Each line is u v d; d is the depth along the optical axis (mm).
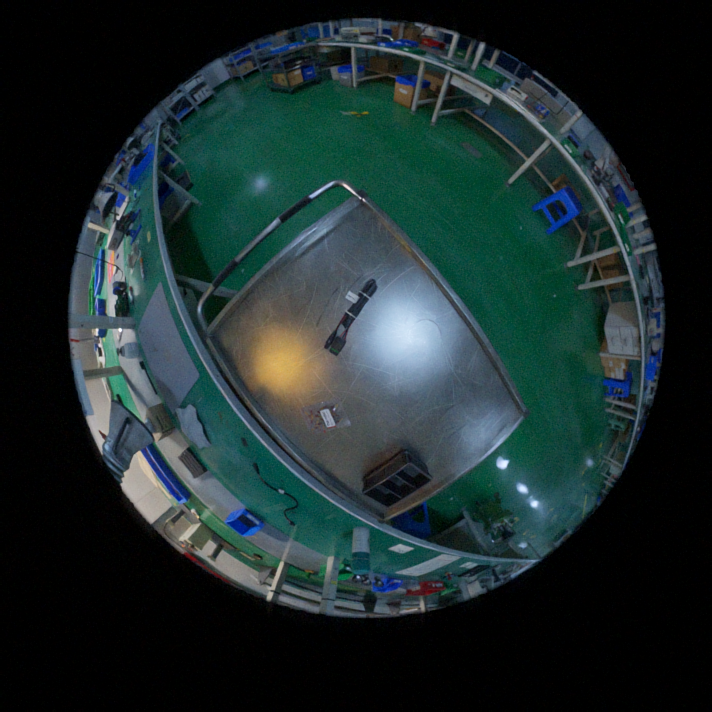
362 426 423
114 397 410
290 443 411
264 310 435
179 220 1256
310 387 427
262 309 435
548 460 1167
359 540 340
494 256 1256
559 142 491
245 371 428
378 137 1306
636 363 1198
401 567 383
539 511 1107
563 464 1154
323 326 433
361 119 1322
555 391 1207
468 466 397
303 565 381
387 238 442
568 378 1211
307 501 410
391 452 420
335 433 422
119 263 447
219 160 1310
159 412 384
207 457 412
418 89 970
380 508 410
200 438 390
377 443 421
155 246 446
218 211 1274
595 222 1305
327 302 436
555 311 1240
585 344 1226
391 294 437
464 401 426
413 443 421
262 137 1318
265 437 437
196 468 394
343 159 1291
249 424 424
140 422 194
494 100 645
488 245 1260
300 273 438
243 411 441
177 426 416
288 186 1279
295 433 422
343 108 1335
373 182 1279
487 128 1339
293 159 1294
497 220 1271
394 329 433
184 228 1271
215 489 405
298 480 414
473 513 1135
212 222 1270
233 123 1350
